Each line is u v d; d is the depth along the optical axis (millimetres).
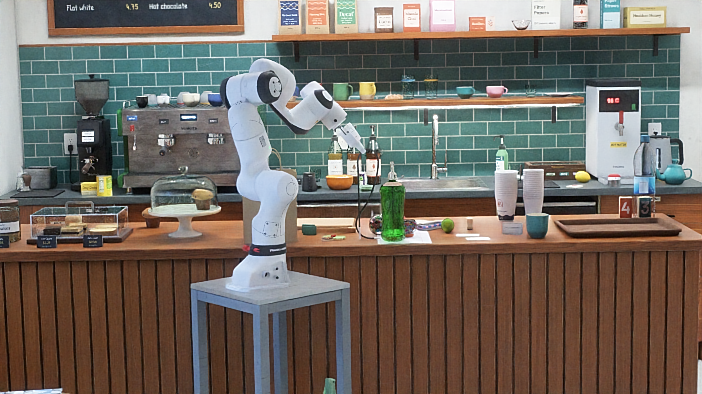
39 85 6691
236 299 3998
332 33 6654
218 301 4078
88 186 6229
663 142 6457
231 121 4011
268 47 6657
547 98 6447
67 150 6729
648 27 6441
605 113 6370
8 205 4635
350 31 6508
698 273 4501
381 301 4522
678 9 6626
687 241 4441
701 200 6152
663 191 6117
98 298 4528
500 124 6701
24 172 6497
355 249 4453
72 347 4552
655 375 4550
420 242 4481
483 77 6670
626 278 4505
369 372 4556
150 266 4511
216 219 6180
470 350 4543
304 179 6209
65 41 6669
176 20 6635
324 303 4525
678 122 6694
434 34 6409
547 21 6510
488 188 6199
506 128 6704
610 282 4508
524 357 4545
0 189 6315
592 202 6166
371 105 6457
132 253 4460
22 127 6730
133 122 6191
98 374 4564
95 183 6225
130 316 4535
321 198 6133
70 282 4523
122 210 4714
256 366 3949
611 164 6403
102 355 4555
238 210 6173
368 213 6126
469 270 4505
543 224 4508
